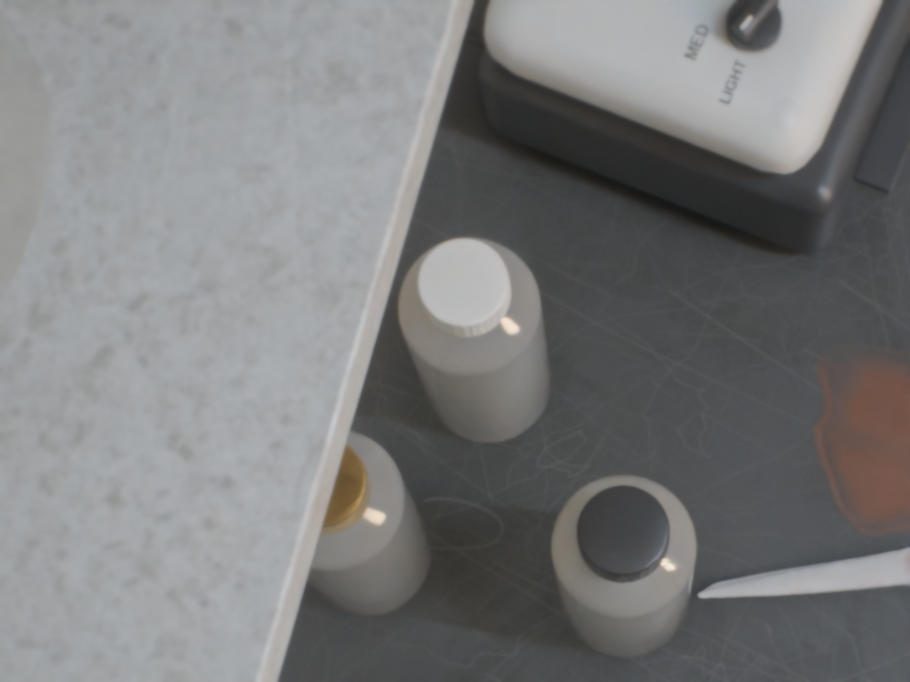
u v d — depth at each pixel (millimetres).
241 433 525
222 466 524
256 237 534
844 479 992
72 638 517
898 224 1013
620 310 1006
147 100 540
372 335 543
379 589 984
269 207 535
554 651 979
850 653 979
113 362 528
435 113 552
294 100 540
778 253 1011
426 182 1017
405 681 977
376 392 1000
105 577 519
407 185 539
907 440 995
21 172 537
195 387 527
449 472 993
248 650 516
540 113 956
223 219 534
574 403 999
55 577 519
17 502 522
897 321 1005
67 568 520
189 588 519
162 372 528
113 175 536
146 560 520
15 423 526
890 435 995
